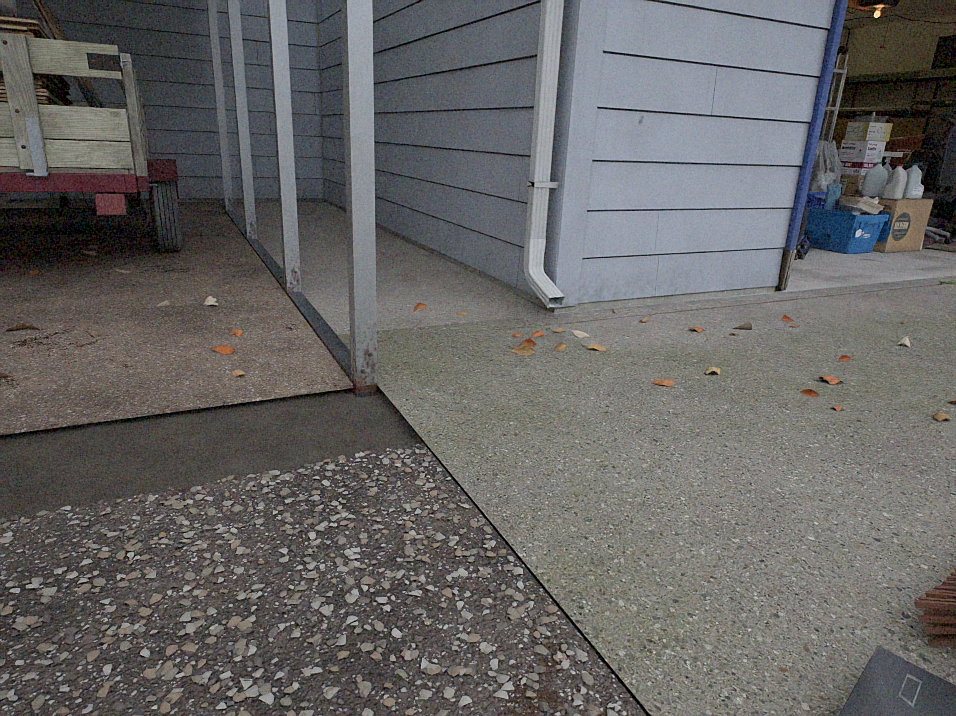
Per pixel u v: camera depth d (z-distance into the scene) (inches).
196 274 124.54
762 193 121.13
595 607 40.55
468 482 54.45
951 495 55.98
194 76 224.20
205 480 55.14
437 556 45.05
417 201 161.64
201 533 46.42
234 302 106.17
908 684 34.02
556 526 48.83
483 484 54.25
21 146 93.61
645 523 49.75
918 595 43.09
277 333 91.26
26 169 95.80
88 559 42.87
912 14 347.51
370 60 62.54
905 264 172.60
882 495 55.45
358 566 43.38
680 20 101.17
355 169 65.23
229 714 32.05
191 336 88.31
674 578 43.60
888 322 112.45
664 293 117.95
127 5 209.79
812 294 131.68
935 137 238.61
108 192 103.06
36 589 40.26
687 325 104.94
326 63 230.47
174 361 78.82
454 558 44.92
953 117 243.65
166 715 32.13
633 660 36.55
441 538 46.84
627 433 64.99
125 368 75.90
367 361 72.69
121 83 102.62
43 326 89.68
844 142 207.30
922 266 170.65
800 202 124.64
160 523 47.37
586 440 63.06
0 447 59.11
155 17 213.99
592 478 56.01
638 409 70.96
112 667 34.79
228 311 100.90
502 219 121.42
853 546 48.09
